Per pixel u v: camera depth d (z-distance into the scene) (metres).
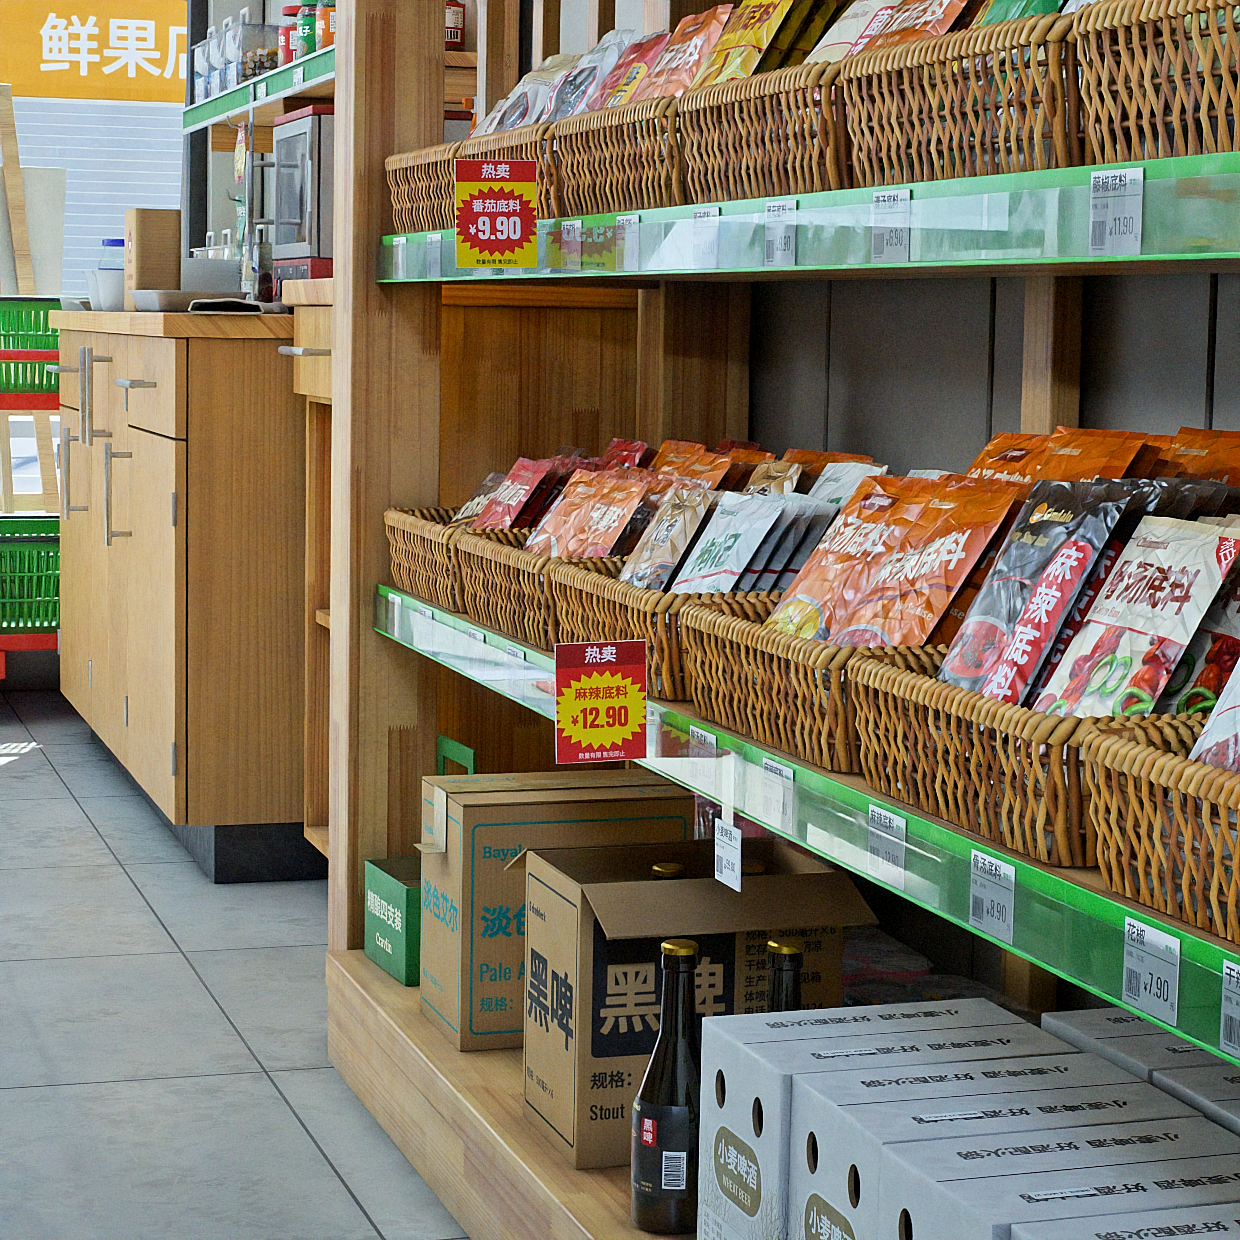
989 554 1.886
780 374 3.141
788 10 2.174
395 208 3.001
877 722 1.758
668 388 3.174
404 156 2.920
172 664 4.035
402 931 2.957
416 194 2.893
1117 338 2.376
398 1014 2.837
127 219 4.580
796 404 3.095
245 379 4.003
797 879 2.352
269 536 4.040
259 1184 2.673
